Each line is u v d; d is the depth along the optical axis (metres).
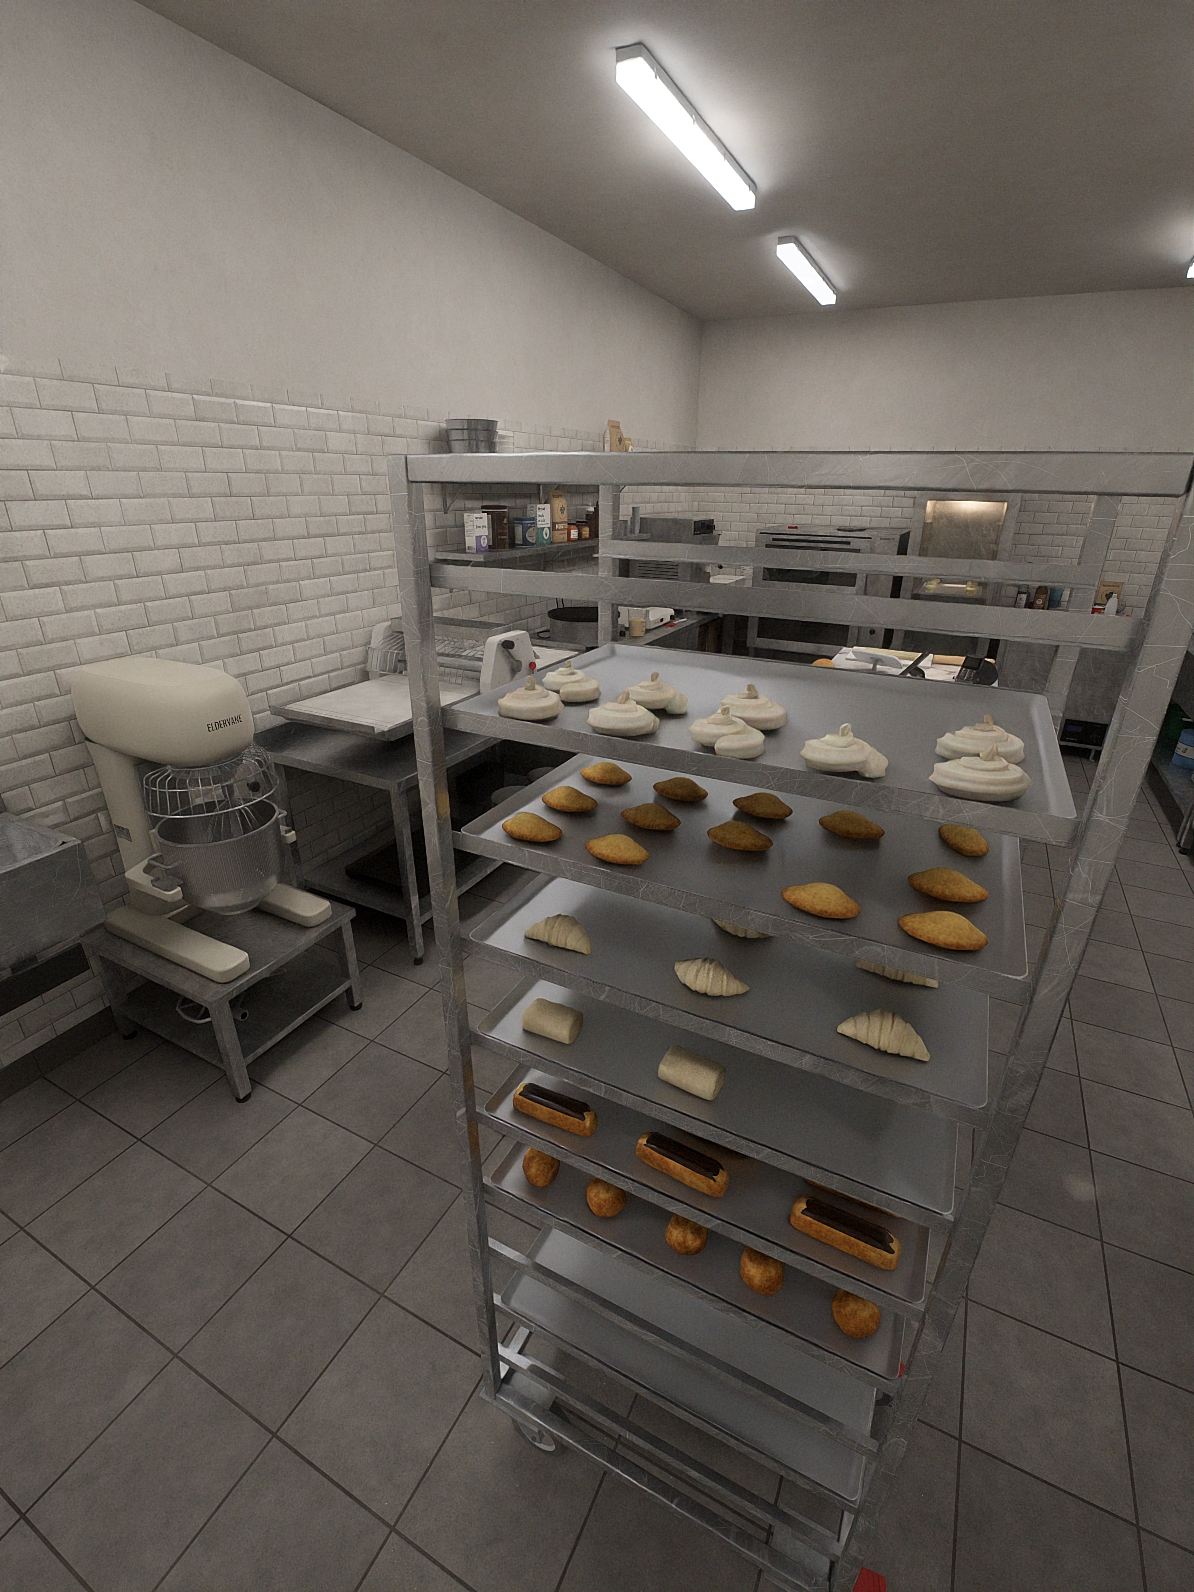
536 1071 1.108
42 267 1.779
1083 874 0.516
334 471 2.715
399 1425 1.366
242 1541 1.203
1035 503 4.970
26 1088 2.114
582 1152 0.973
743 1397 1.086
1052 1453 1.331
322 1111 2.062
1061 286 4.328
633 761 0.685
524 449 3.773
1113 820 0.494
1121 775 0.482
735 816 0.921
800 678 0.978
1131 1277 1.640
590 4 1.851
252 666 2.561
